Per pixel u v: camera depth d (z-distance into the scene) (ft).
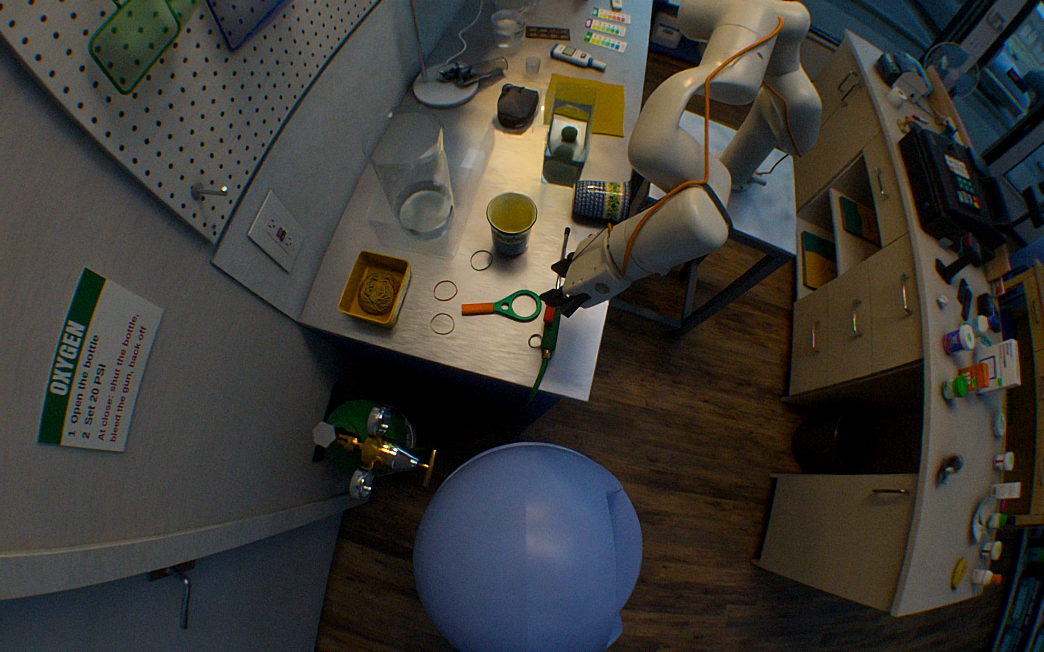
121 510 1.175
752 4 1.248
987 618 3.938
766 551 4.513
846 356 4.125
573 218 2.839
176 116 1.101
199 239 1.518
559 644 1.679
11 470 0.600
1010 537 4.546
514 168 2.940
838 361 4.266
